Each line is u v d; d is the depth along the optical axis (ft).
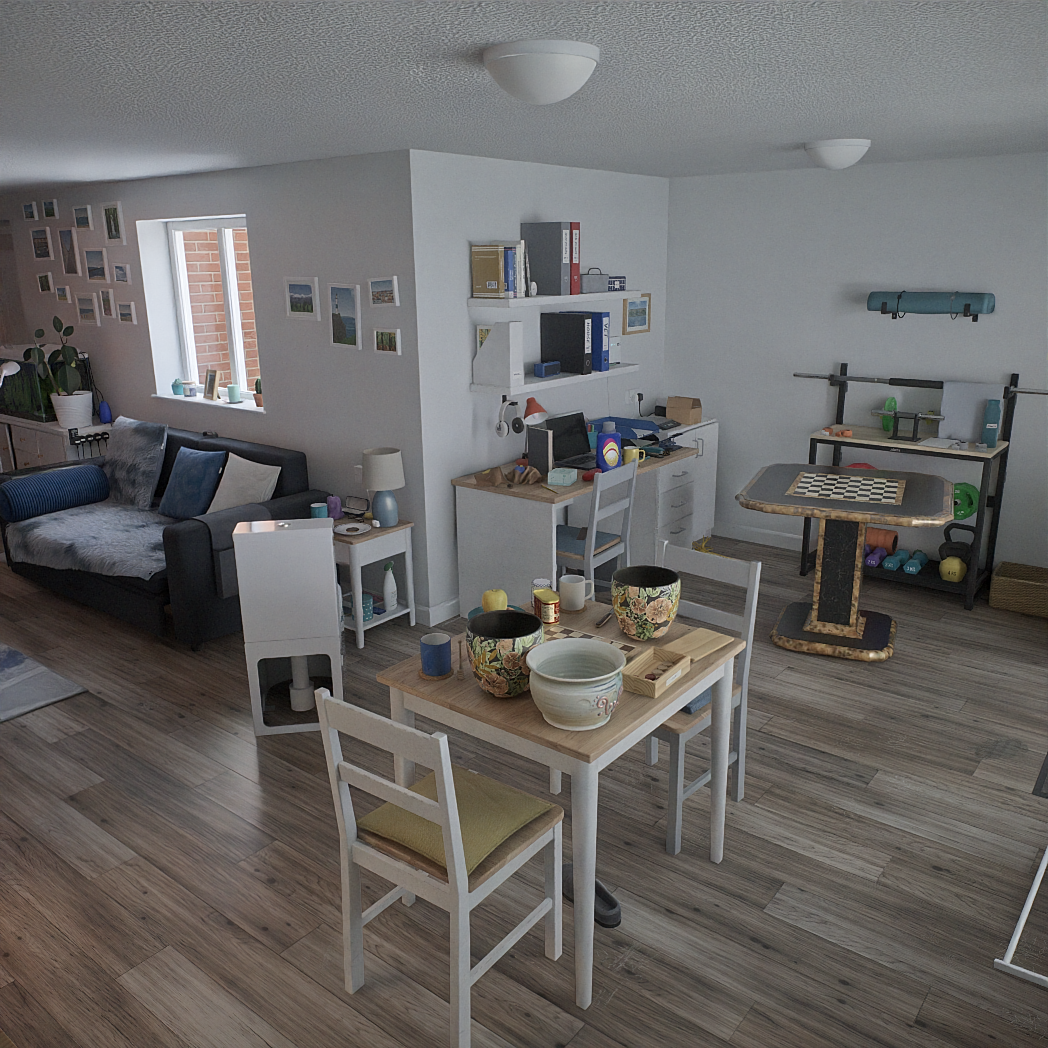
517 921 8.537
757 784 10.691
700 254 18.958
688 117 10.618
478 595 15.394
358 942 7.664
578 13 5.996
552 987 7.761
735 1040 7.216
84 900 8.890
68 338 20.946
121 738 11.900
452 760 11.281
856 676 13.381
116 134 11.442
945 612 15.707
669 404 18.802
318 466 16.333
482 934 8.378
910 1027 7.317
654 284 19.239
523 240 14.671
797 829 9.847
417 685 7.862
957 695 12.771
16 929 8.515
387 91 8.720
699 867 9.256
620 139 12.561
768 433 18.923
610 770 11.020
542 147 13.374
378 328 14.485
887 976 7.835
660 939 8.290
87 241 19.472
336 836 9.826
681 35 6.634
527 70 6.857
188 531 13.819
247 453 16.318
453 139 12.338
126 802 10.491
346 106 9.551
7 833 9.949
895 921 8.477
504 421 15.107
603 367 16.526
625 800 10.410
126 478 17.708
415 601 15.531
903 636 14.750
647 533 16.816
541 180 15.792
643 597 8.394
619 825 9.954
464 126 11.122
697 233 18.894
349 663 14.018
